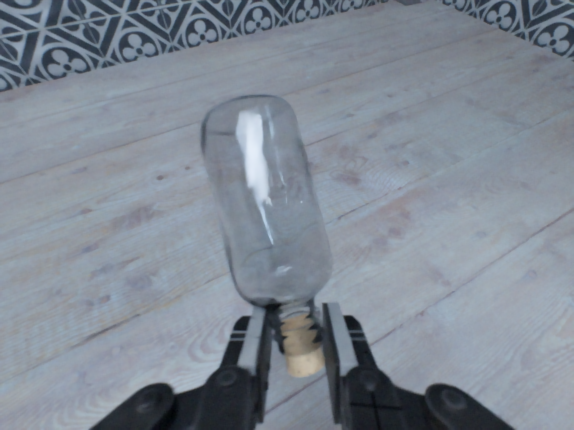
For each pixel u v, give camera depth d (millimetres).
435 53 455
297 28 507
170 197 281
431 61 440
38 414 179
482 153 319
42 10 349
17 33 353
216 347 202
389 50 460
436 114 361
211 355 199
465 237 255
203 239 253
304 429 175
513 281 231
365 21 525
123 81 404
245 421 61
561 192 286
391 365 195
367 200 280
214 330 208
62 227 260
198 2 422
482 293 225
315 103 374
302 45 469
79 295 223
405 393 73
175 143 327
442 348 202
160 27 422
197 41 461
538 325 211
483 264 240
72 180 294
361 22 523
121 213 269
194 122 350
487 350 201
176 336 206
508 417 179
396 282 230
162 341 204
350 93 388
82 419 177
